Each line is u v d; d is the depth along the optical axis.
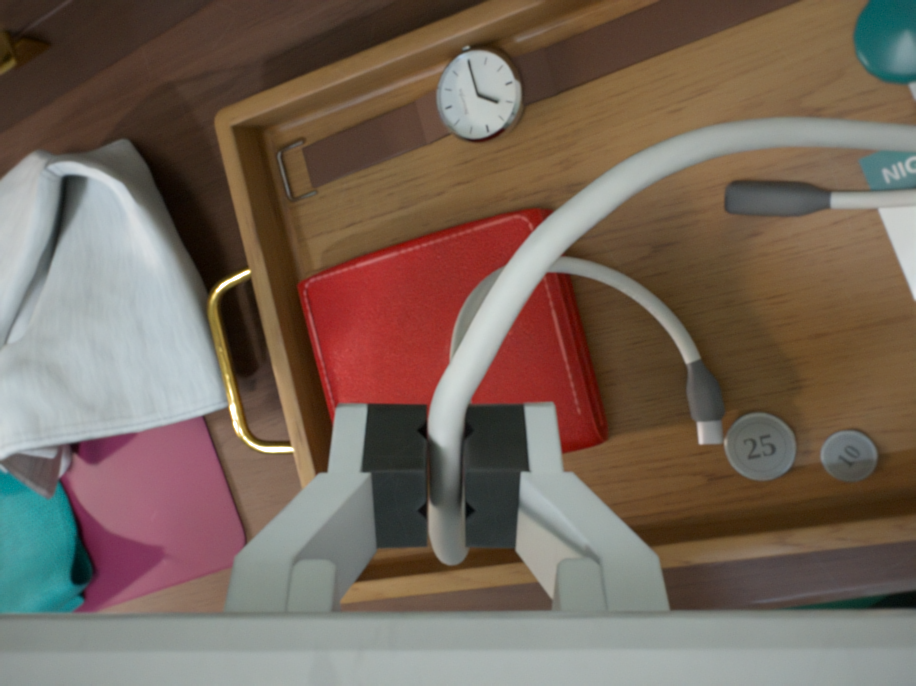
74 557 0.504
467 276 0.372
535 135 0.374
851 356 0.334
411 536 0.155
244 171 0.406
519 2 0.346
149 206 0.423
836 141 0.191
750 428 0.349
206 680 0.109
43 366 0.417
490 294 0.148
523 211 0.361
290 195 0.421
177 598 0.483
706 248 0.351
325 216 0.417
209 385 0.422
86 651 0.112
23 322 0.456
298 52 0.421
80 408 0.419
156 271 0.420
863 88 0.324
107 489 0.494
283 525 0.137
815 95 0.330
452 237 0.373
